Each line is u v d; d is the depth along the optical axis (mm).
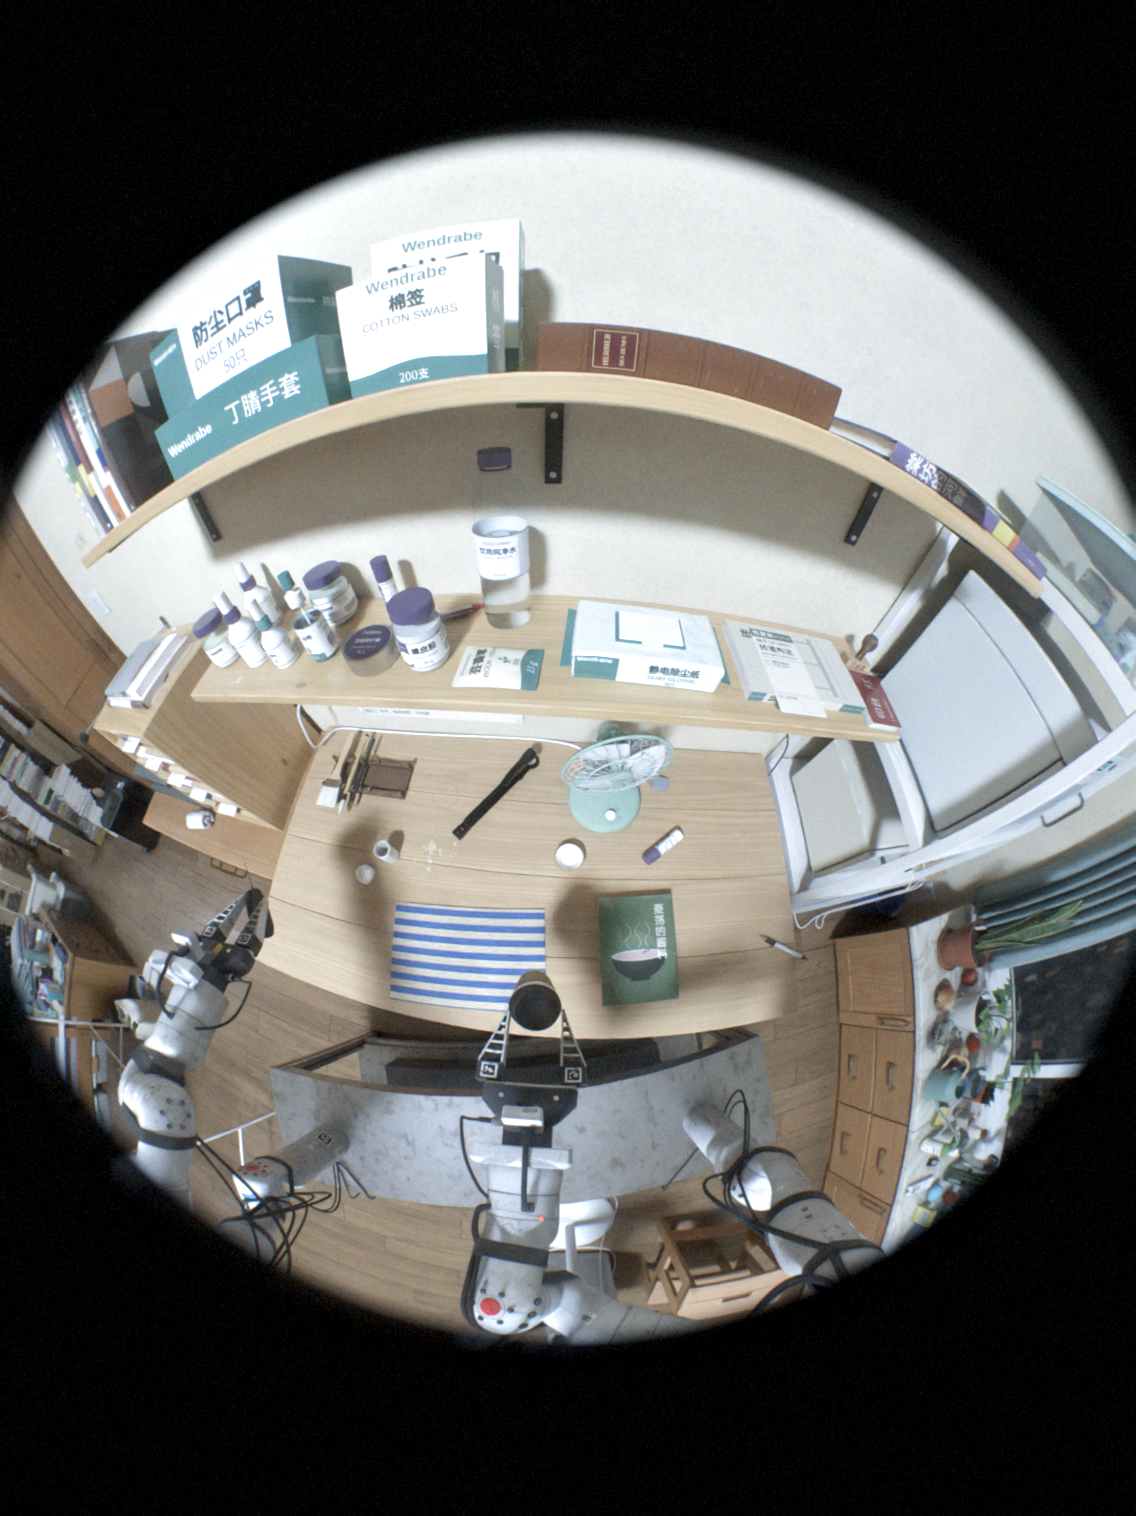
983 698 263
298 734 750
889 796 542
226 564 388
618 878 659
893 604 409
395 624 357
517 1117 185
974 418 121
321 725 838
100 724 305
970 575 256
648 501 359
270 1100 620
